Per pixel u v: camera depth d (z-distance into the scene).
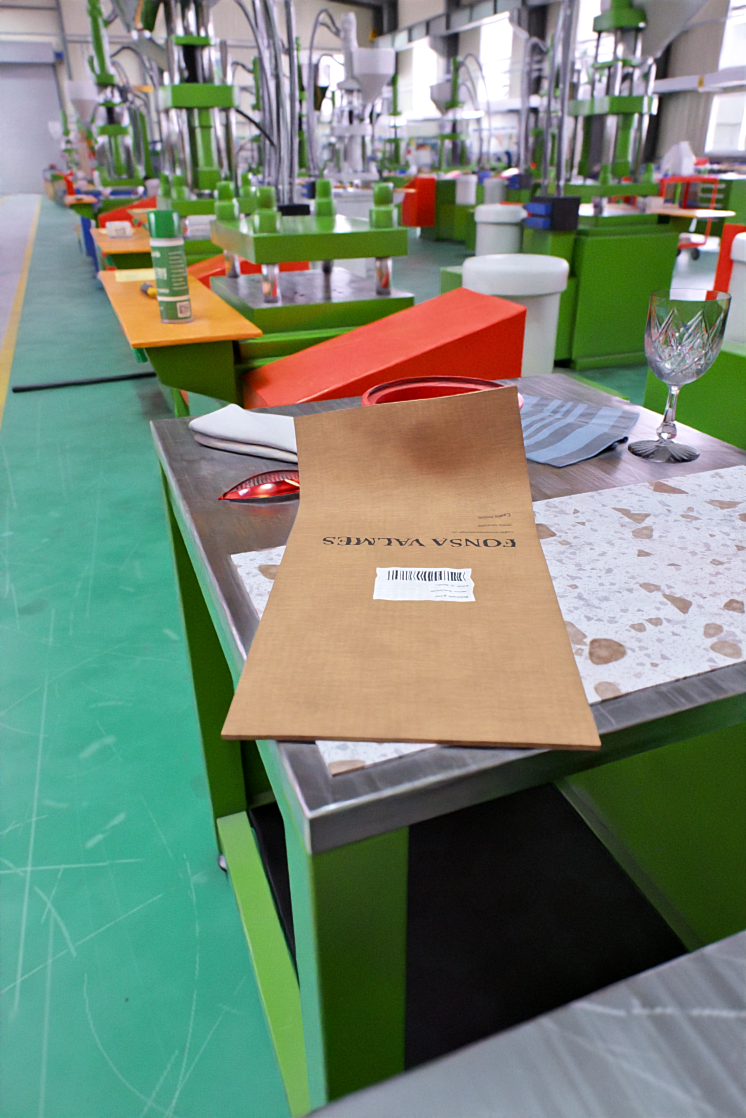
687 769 1.006
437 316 1.623
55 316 6.054
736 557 0.628
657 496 0.742
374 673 0.487
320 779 0.415
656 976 0.313
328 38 28.543
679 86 15.458
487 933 1.058
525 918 1.078
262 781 1.286
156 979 1.152
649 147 17.183
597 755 0.455
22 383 4.245
